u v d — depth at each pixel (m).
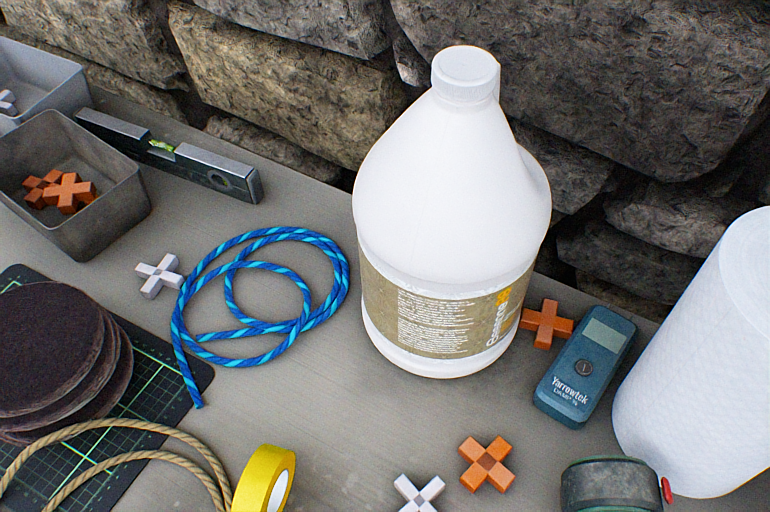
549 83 0.589
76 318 0.528
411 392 0.565
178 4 0.819
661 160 0.584
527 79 0.599
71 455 0.527
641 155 0.592
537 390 0.543
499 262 0.429
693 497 0.509
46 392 0.487
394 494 0.511
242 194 0.693
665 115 0.547
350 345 0.594
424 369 0.551
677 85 0.519
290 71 0.753
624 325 0.579
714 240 0.615
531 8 0.545
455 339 0.506
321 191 0.714
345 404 0.558
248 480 0.450
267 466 0.458
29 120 0.680
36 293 0.543
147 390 0.563
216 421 0.548
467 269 0.426
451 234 0.412
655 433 0.476
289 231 0.671
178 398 0.558
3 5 0.978
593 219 0.732
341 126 0.776
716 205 0.619
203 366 0.577
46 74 0.786
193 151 0.688
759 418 0.385
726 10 0.477
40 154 0.707
